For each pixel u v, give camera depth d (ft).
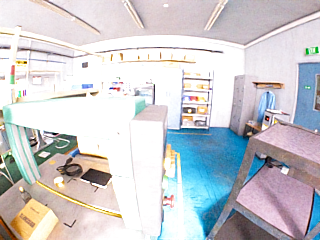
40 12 3.568
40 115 0.701
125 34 11.163
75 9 5.036
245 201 1.787
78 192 1.286
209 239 2.401
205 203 4.114
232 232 2.263
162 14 7.486
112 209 1.157
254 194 1.903
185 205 4.083
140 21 8.346
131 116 0.650
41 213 0.640
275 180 2.135
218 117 13.545
